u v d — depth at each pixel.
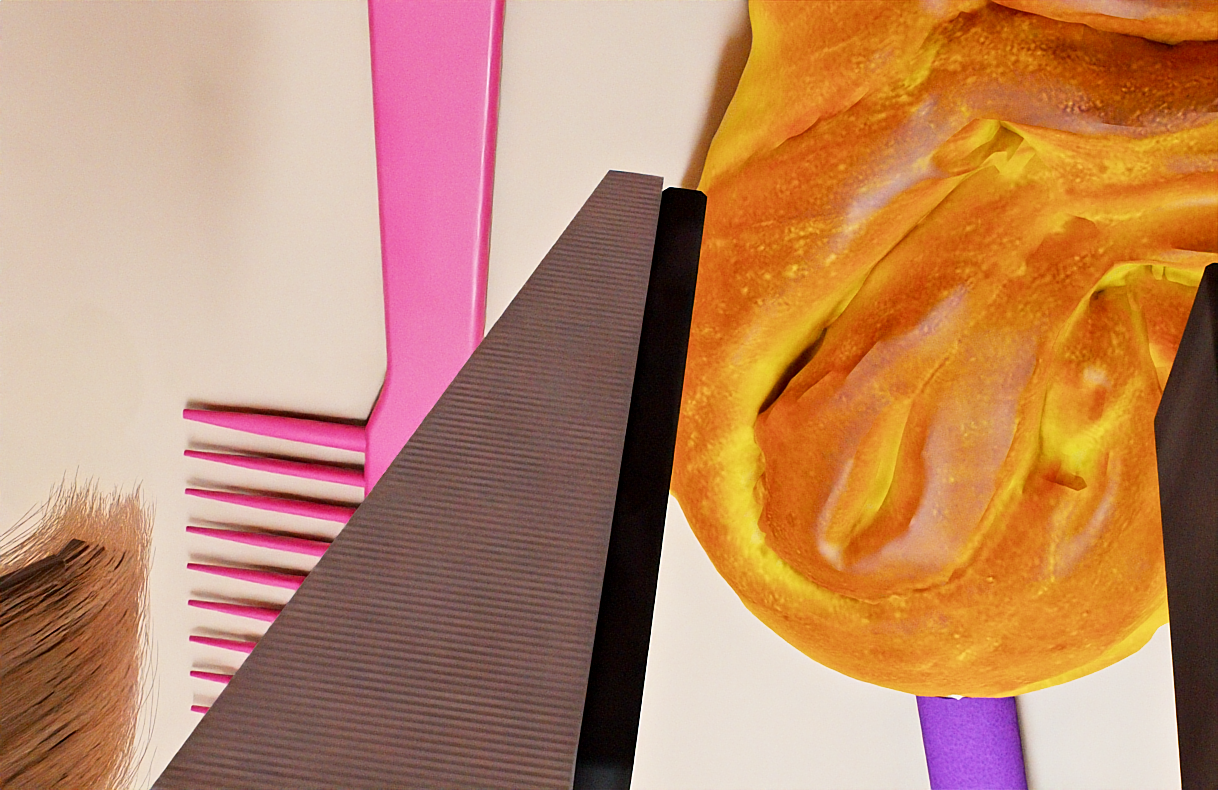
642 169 0.387
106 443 0.430
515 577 0.083
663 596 0.420
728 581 0.372
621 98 0.383
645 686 0.429
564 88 0.384
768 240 0.343
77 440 0.431
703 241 0.353
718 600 0.418
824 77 0.331
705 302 0.353
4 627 0.269
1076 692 0.412
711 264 0.351
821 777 0.430
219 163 0.402
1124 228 0.331
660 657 0.426
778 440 0.352
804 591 0.364
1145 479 0.340
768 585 0.366
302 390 0.417
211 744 0.075
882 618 0.360
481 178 0.388
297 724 0.076
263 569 0.434
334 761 0.075
